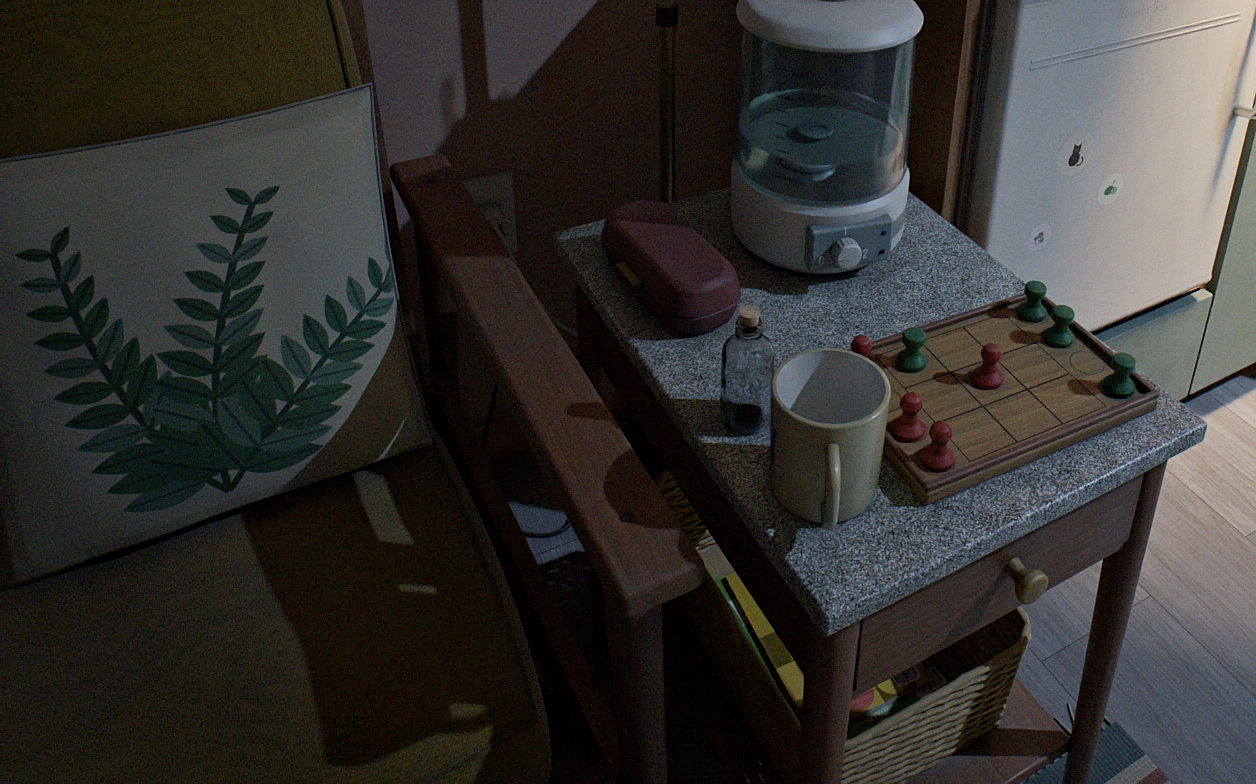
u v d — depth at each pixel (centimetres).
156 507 86.8
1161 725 122.9
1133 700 125.7
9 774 70.5
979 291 100.5
